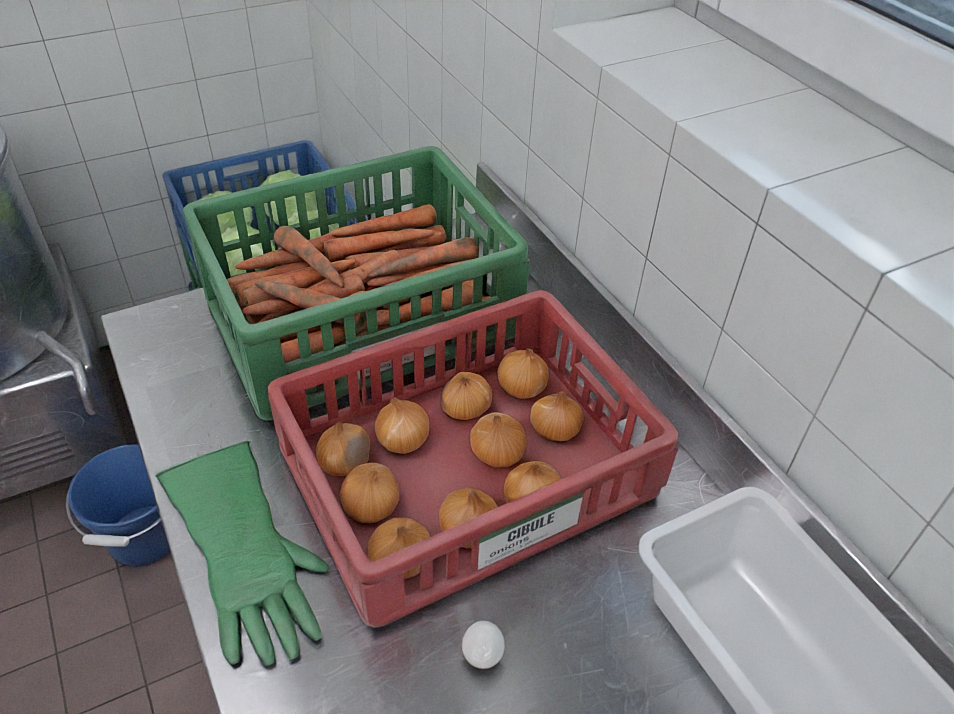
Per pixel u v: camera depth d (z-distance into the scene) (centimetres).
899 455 79.5
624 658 87.7
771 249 86.4
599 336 119.4
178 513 99.1
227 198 116.9
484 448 101.0
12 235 162.4
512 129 129.2
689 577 93.7
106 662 174.7
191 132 211.9
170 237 228.4
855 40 90.1
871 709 83.1
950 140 83.9
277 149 220.9
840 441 86.2
